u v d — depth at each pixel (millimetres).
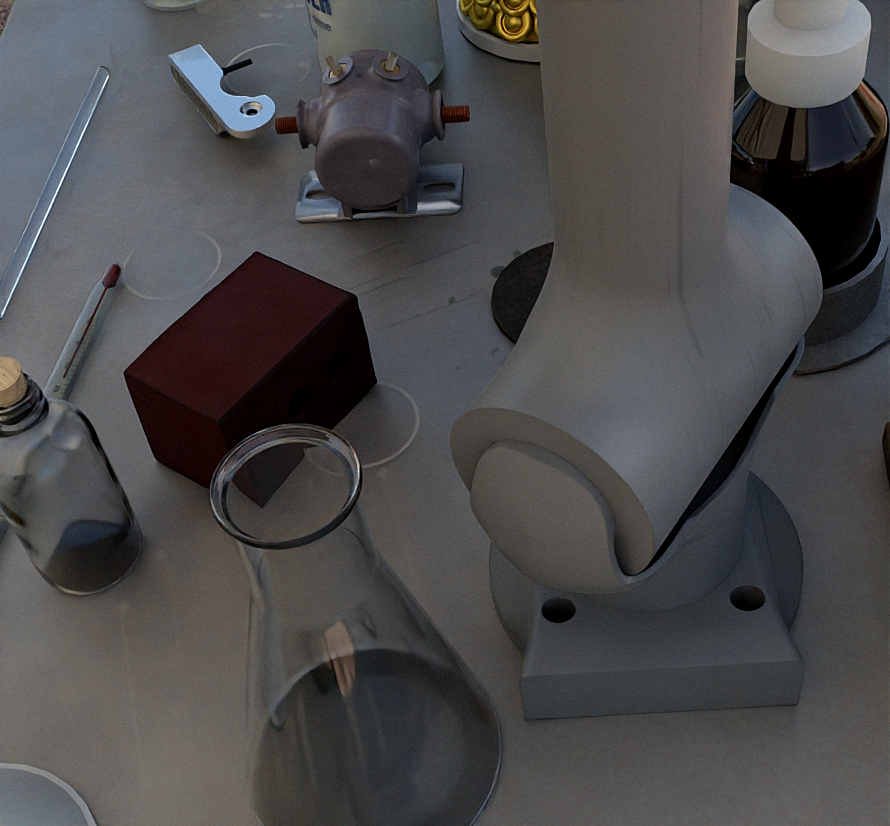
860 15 469
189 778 450
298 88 693
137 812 445
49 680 481
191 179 654
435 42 667
